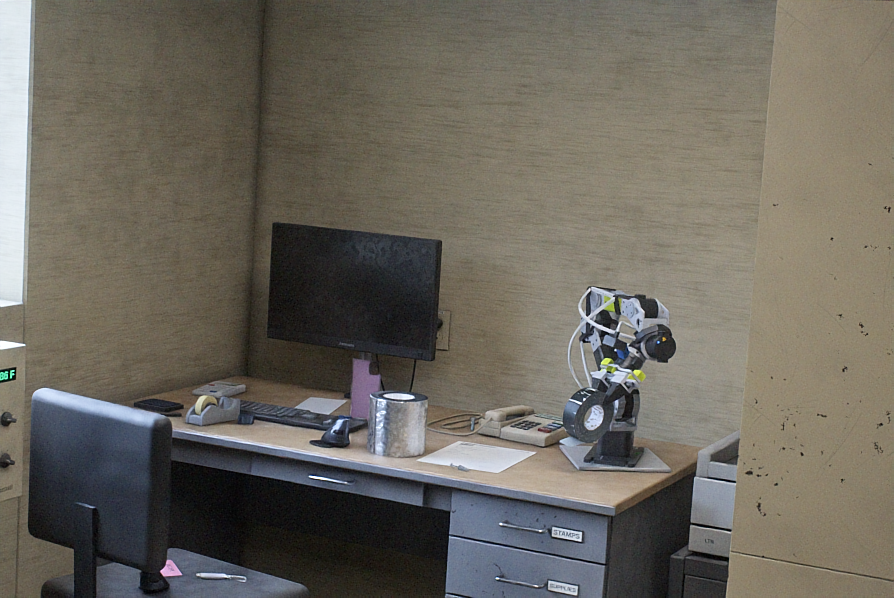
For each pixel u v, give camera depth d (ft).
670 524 14.455
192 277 16.586
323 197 17.068
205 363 16.953
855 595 6.024
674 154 15.436
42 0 14.208
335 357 17.176
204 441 14.630
